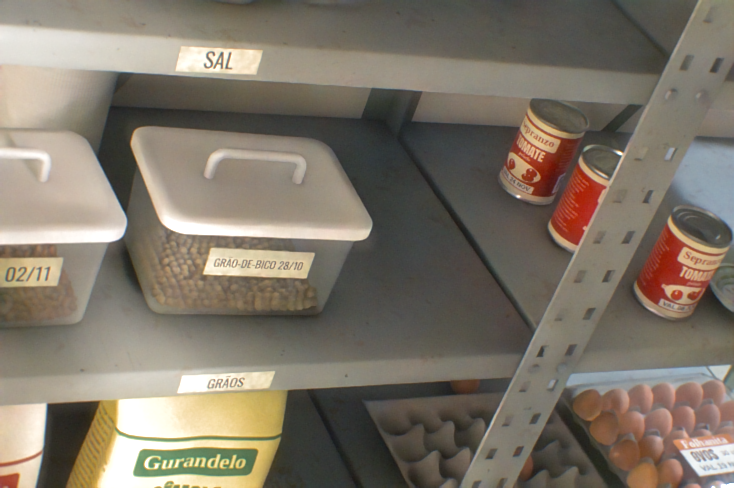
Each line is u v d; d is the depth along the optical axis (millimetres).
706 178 1954
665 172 1385
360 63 1153
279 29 1133
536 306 1566
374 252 1549
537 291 1591
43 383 1236
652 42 1374
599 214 1385
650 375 2275
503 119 1911
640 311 1627
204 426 1466
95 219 1229
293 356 1363
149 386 1291
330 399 1978
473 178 1748
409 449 1923
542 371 1510
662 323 1621
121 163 1530
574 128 1700
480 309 1527
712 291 1714
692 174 1950
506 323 1522
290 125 1709
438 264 1571
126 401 1432
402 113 1763
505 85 1232
